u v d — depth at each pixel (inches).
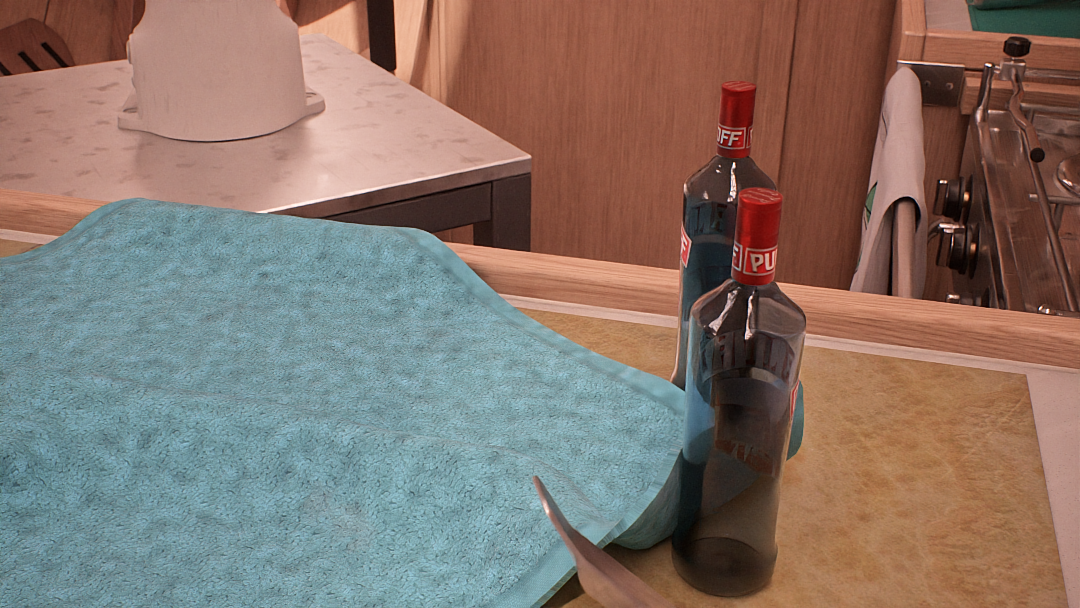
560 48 81.37
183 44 40.66
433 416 21.82
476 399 22.34
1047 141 41.40
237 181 38.42
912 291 28.10
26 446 19.47
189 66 40.92
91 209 28.79
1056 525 19.55
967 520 19.49
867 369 23.74
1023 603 17.75
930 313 24.37
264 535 18.74
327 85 47.48
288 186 38.08
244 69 41.37
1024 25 47.63
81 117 43.85
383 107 45.11
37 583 17.74
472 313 25.32
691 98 80.55
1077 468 20.97
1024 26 47.49
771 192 15.70
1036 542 19.01
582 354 23.82
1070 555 18.88
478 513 18.13
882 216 33.39
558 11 80.25
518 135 85.07
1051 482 20.60
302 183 38.31
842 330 24.82
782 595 17.87
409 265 26.39
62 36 81.82
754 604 17.69
